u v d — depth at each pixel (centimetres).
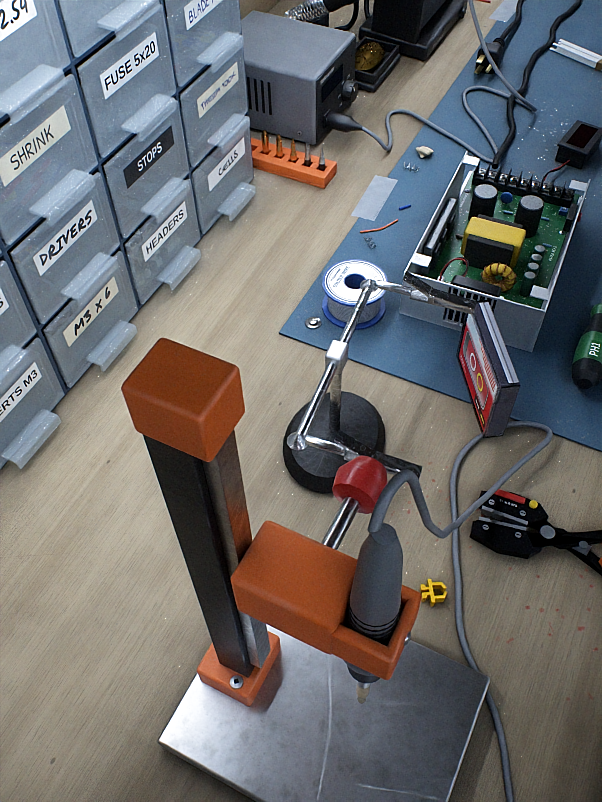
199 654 47.5
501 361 53.0
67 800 42.6
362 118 82.9
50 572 51.0
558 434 56.8
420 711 43.6
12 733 44.8
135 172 57.4
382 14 87.7
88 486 55.1
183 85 59.7
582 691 45.6
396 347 62.3
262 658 41.3
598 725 44.5
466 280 60.2
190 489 26.7
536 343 62.3
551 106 83.2
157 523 53.1
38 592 50.2
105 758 43.9
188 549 31.5
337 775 41.7
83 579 50.7
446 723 43.2
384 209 73.1
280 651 46.0
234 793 42.6
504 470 55.2
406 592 30.1
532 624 48.2
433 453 56.2
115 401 59.8
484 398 55.6
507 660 46.9
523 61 89.0
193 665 47.1
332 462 54.0
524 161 77.3
